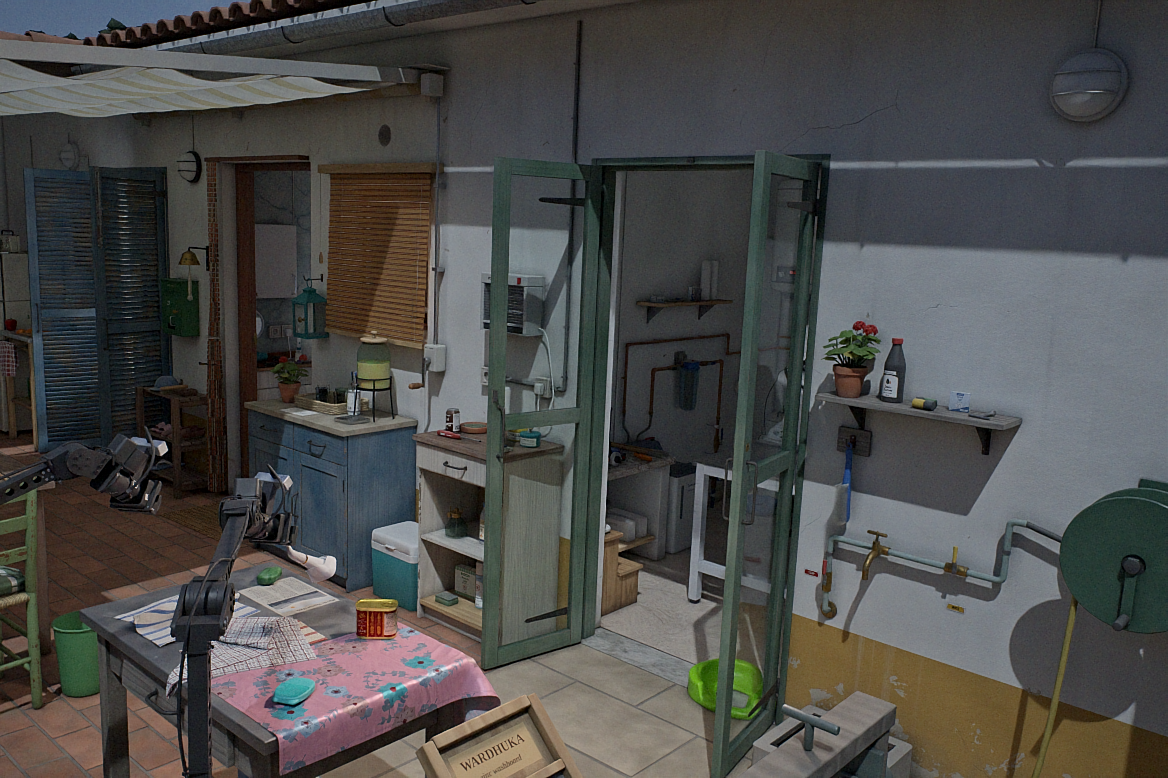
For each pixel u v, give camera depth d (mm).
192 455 6688
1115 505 2640
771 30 3416
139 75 3961
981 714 3157
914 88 3099
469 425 4512
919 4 3062
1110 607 2675
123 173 6302
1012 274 2956
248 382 6339
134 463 2087
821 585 3504
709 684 3935
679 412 6234
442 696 2231
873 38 3173
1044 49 2833
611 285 4238
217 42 5057
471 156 4512
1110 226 2764
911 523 3252
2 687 3731
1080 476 2884
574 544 4217
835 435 3407
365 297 5071
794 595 3583
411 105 4763
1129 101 2702
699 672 3906
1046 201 2871
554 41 4099
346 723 2031
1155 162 2674
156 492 2144
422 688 2181
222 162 6030
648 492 5446
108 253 6290
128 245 6411
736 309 6559
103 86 4340
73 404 7324
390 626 2375
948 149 3047
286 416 4964
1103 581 2681
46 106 5056
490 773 1856
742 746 3420
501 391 3846
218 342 6168
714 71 3589
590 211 3976
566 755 1952
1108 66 2665
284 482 2196
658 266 5846
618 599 4728
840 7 3238
